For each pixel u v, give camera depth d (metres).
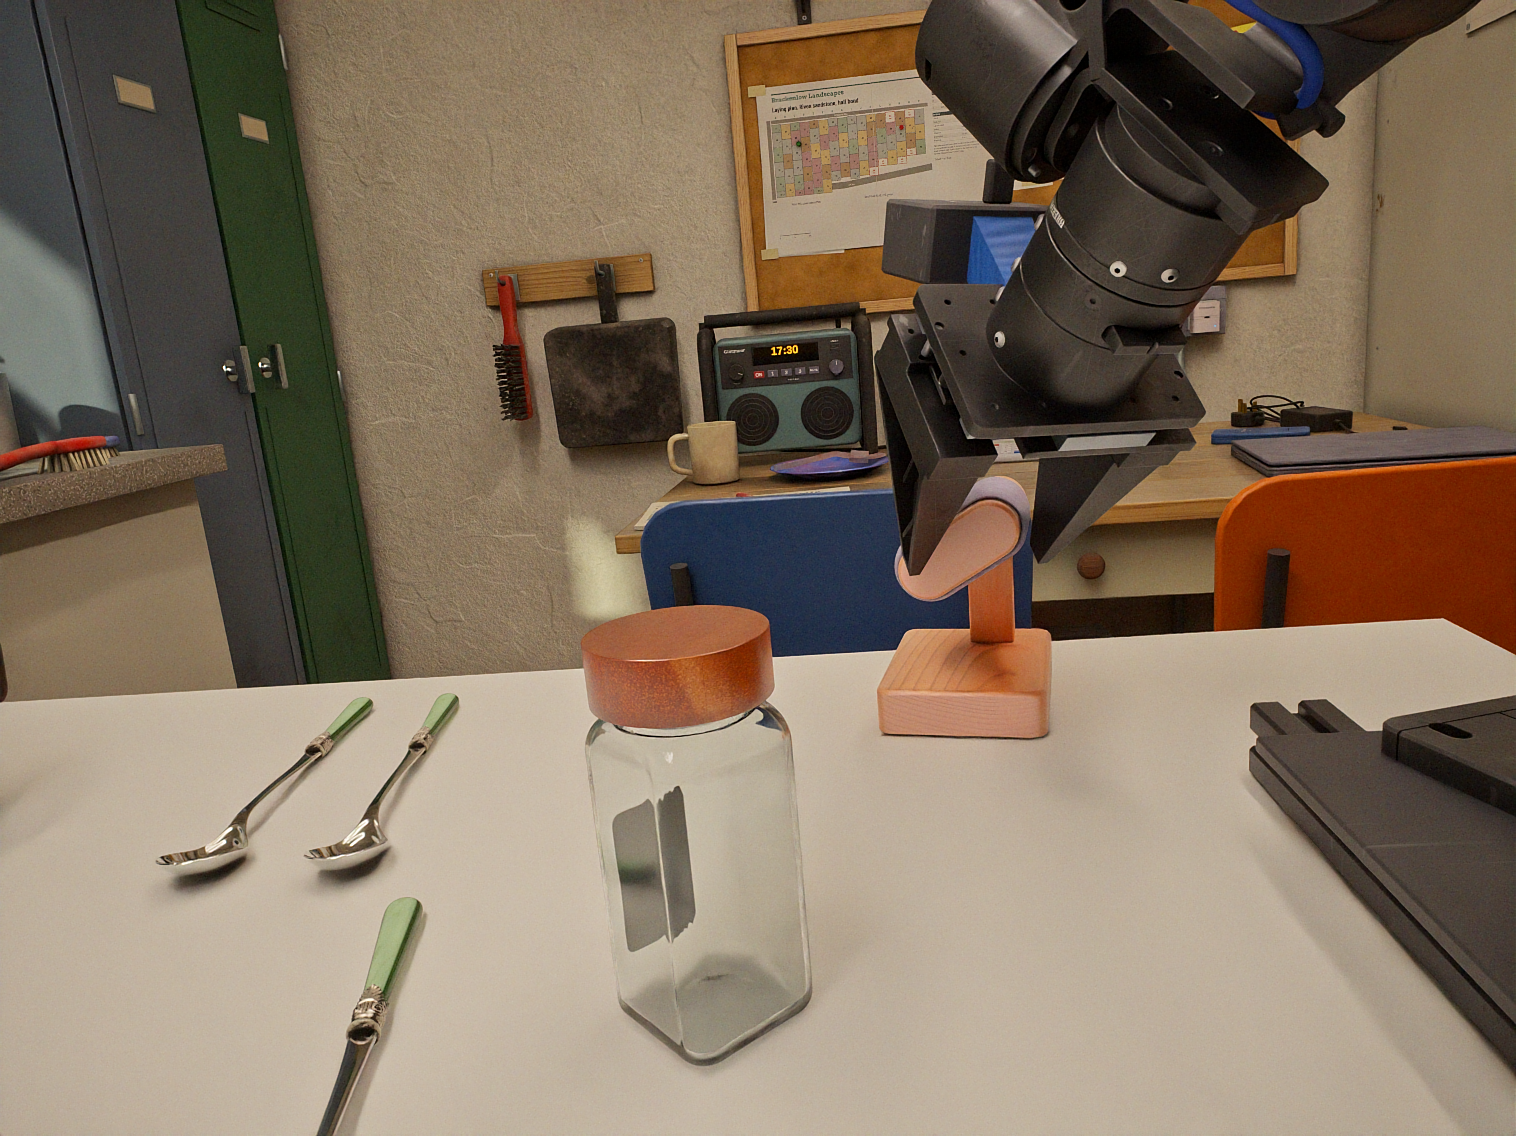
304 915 0.381
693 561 1.036
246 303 1.868
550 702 0.583
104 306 1.543
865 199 1.978
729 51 1.941
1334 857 0.349
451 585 2.284
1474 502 0.872
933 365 0.417
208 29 1.805
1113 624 2.129
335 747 0.544
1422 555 0.888
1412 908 0.270
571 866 0.399
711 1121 0.265
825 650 1.046
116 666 1.345
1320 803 0.322
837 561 1.012
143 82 1.637
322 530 2.072
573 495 2.202
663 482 2.172
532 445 2.188
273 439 1.922
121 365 1.562
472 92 2.036
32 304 1.552
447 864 0.410
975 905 0.349
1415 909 0.269
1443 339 1.674
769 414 1.873
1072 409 0.396
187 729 0.593
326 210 2.124
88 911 0.398
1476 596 0.899
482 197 2.081
